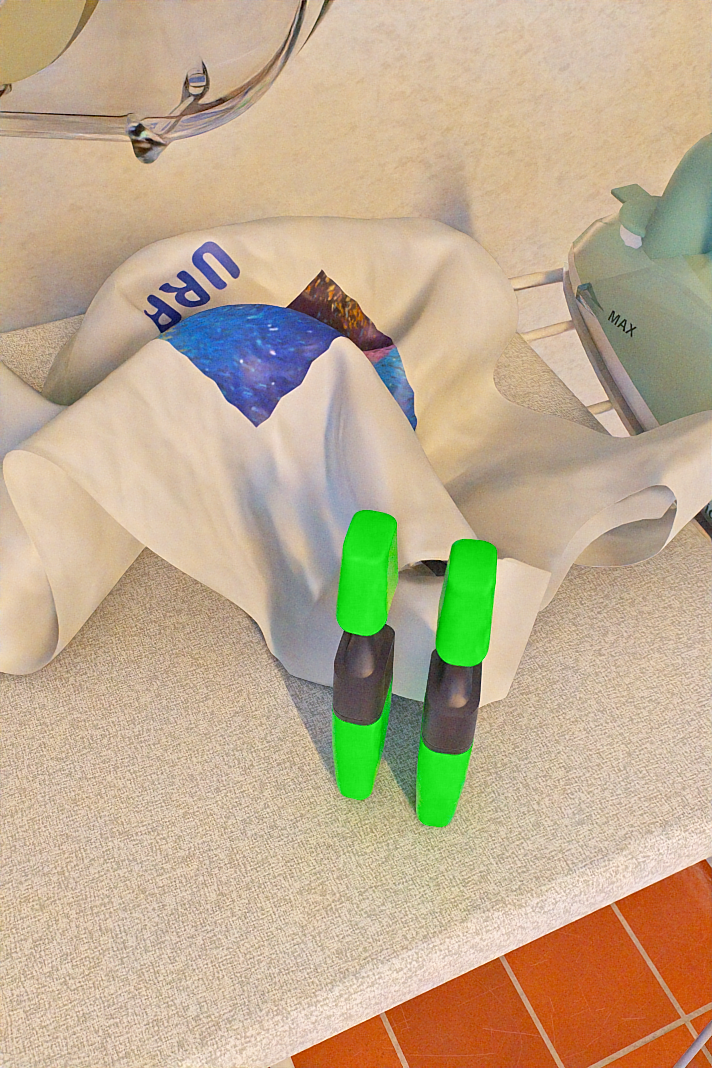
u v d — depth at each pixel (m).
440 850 0.349
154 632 0.407
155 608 0.415
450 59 0.736
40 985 0.317
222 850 0.347
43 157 0.661
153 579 0.425
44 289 0.724
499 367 0.524
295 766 0.369
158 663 0.397
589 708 0.389
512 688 0.394
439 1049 1.132
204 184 0.721
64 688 0.389
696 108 0.864
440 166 0.795
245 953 0.325
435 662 0.309
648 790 0.366
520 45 0.752
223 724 0.380
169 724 0.379
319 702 0.387
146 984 0.318
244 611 0.415
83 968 0.320
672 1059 1.132
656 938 1.220
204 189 0.724
